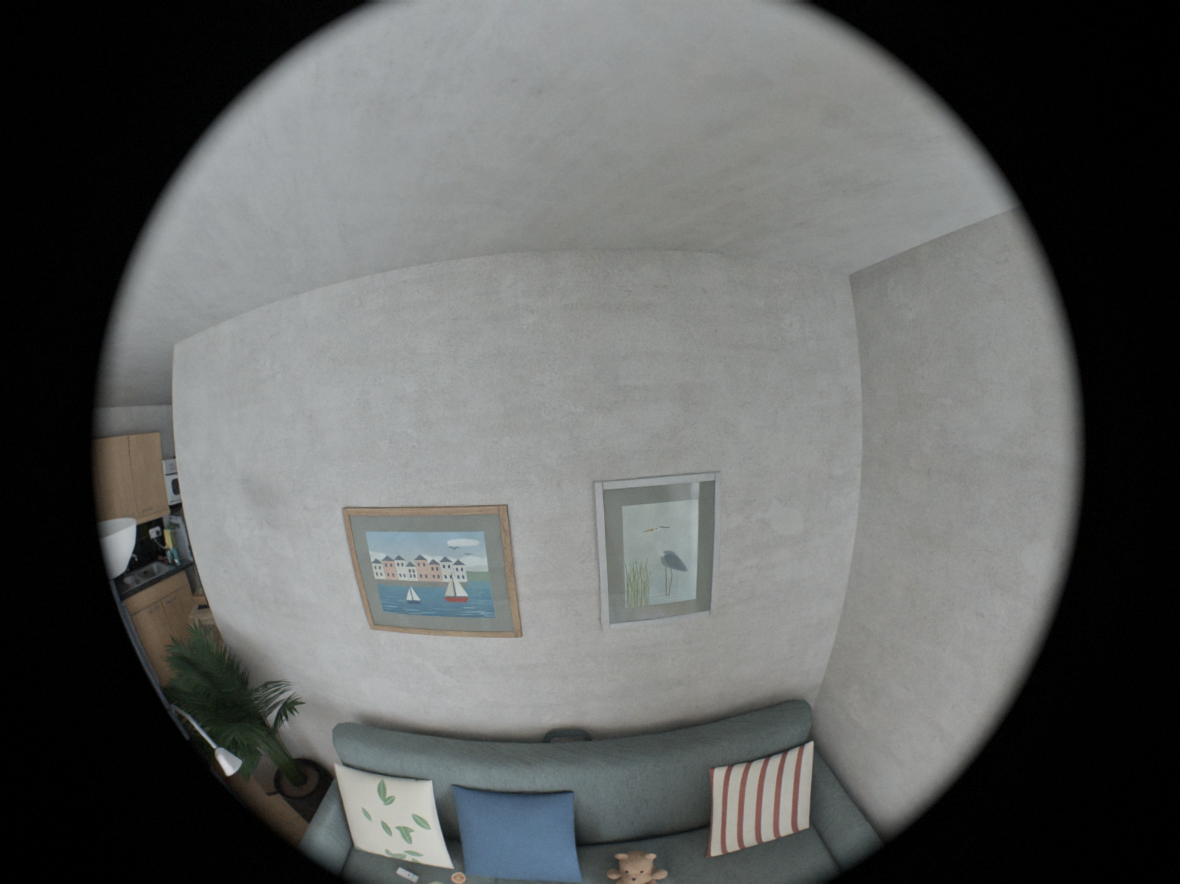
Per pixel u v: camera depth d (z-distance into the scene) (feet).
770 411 3.245
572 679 3.395
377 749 2.680
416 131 1.218
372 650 3.239
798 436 3.289
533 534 3.214
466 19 0.606
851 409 3.307
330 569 3.125
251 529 3.018
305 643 3.186
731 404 3.213
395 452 3.066
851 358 3.254
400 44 0.641
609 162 1.718
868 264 2.772
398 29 0.559
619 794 2.731
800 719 2.938
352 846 1.881
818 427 3.296
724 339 3.152
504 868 1.938
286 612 3.136
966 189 1.047
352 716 3.320
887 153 1.124
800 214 2.121
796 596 3.474
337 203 1.624
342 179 1.408
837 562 3.475
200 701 2.052
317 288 2.838
